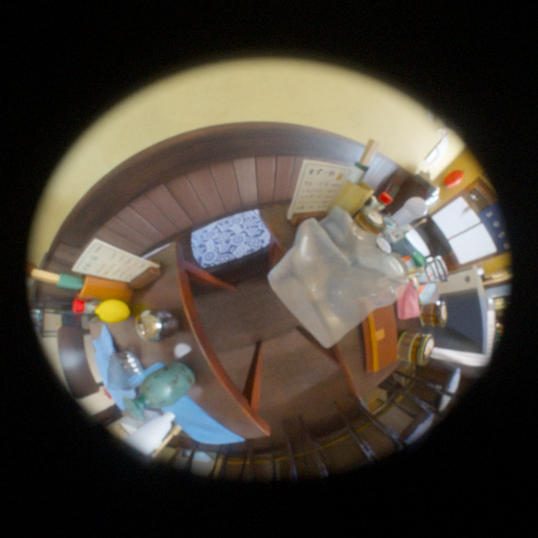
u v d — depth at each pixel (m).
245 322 0.788
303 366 0.655
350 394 0.480
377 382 0.109
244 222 0.545
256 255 0.514
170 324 0.129
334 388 0.543
